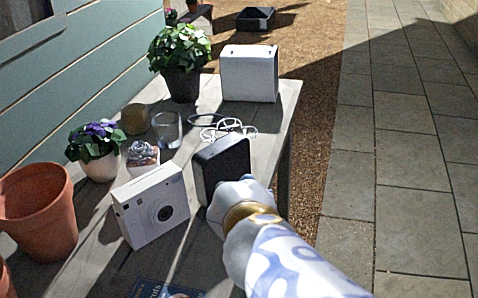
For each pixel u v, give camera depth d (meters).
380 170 2.156
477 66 3.355
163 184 0.647
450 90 2.951
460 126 2.480
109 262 0.641
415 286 1.470
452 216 1.782
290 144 1.282
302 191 2.063
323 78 3.268
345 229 1.801
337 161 2.263
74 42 0.893
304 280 0.221
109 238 0.690
